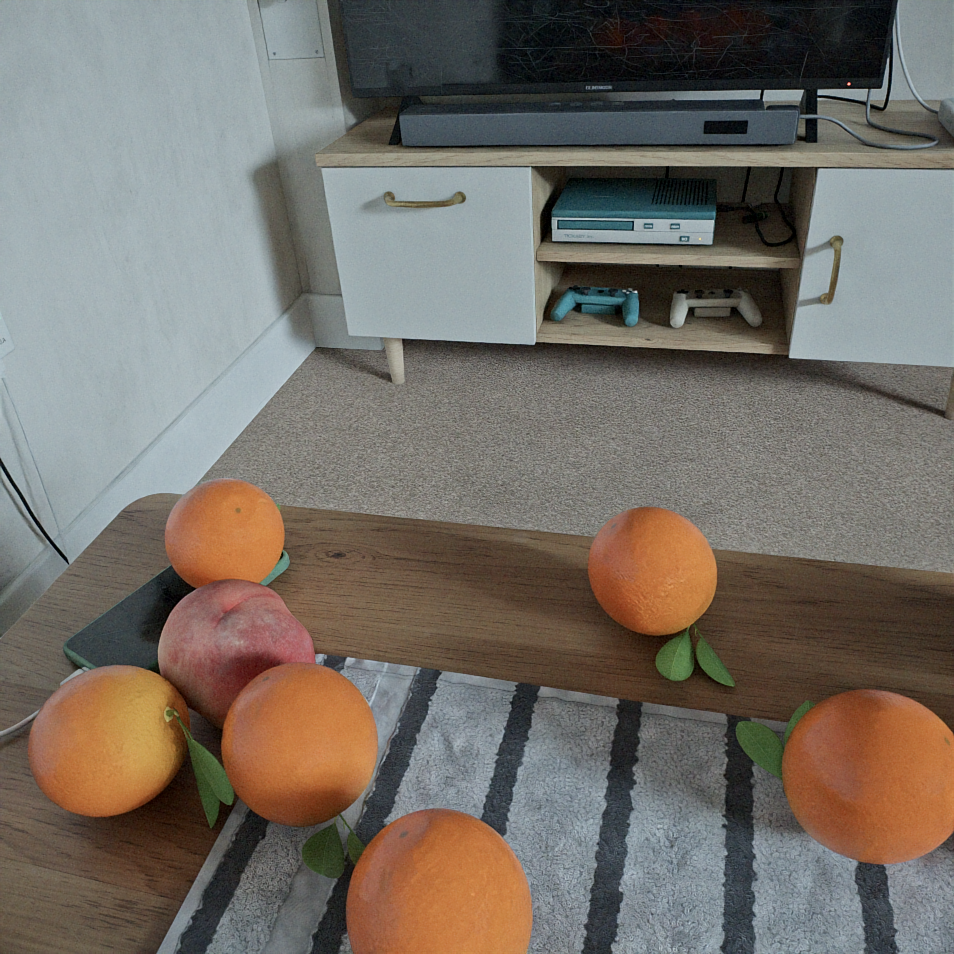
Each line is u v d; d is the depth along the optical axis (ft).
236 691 1.521
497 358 5.921
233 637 1.533
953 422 4.872
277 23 5.046
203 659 1.523
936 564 3.900
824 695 1.639
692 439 4.908
